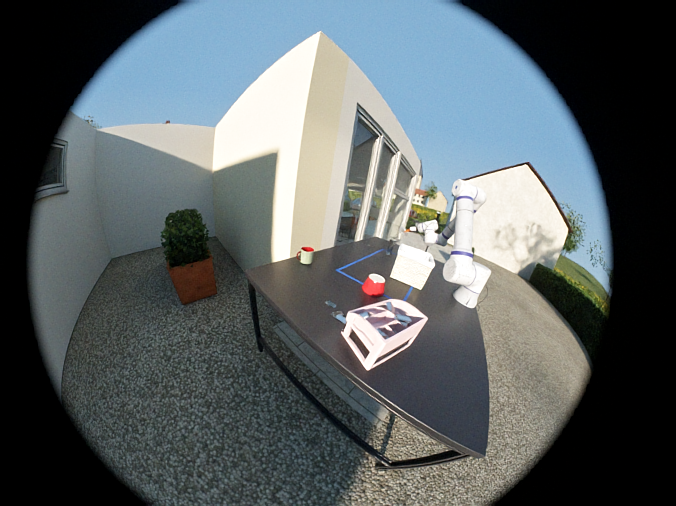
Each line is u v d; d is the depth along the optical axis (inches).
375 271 43.41
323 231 58.31
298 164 38.59
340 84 33.38
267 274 33.95
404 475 16.36
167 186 88.16
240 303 66.63
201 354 40.28
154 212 87.55
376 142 63.47
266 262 64.09
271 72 35.67
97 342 22.83
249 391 34.69
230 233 95.57
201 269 57.60
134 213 74.58
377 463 20.36
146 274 66.58
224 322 54.97
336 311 26.52
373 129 56.19
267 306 68.44
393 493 12.69
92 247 42.64
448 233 45.46
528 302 101.49
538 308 89.52
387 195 93.05
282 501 11.65
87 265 36.51
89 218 38.66
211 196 120.46
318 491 14.63
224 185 89.28
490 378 36.78
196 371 34.72
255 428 26.13
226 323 54.79
